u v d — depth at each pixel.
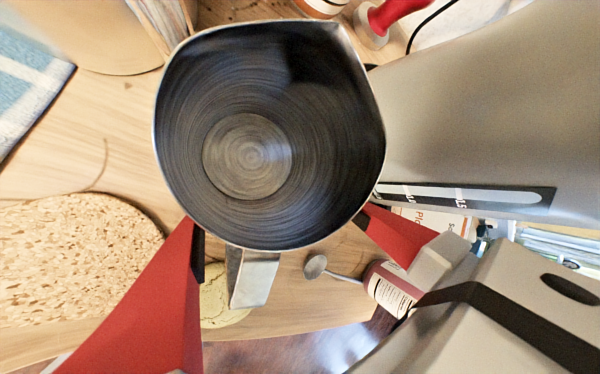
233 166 0.134
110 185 0.095
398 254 0.063
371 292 0.219
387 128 0.106
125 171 0.099
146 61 0.086
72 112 0.080
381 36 0.176
